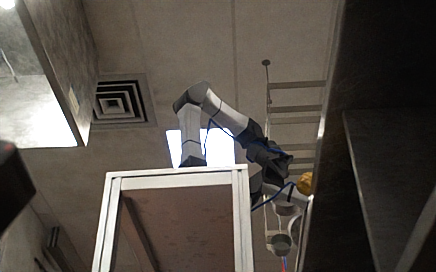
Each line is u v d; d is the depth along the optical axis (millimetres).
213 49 3384
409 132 954
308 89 3684
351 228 1367
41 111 3140
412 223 840
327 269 1565
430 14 825
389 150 932
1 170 576
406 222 842
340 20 841
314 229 1371
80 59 2932
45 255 5220
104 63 3476
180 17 3180
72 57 2789
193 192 1249
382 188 884
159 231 1480
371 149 936
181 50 3389
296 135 4092
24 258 4722
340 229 1371
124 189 1240
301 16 3182
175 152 4261
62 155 4281
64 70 2648
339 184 1203
